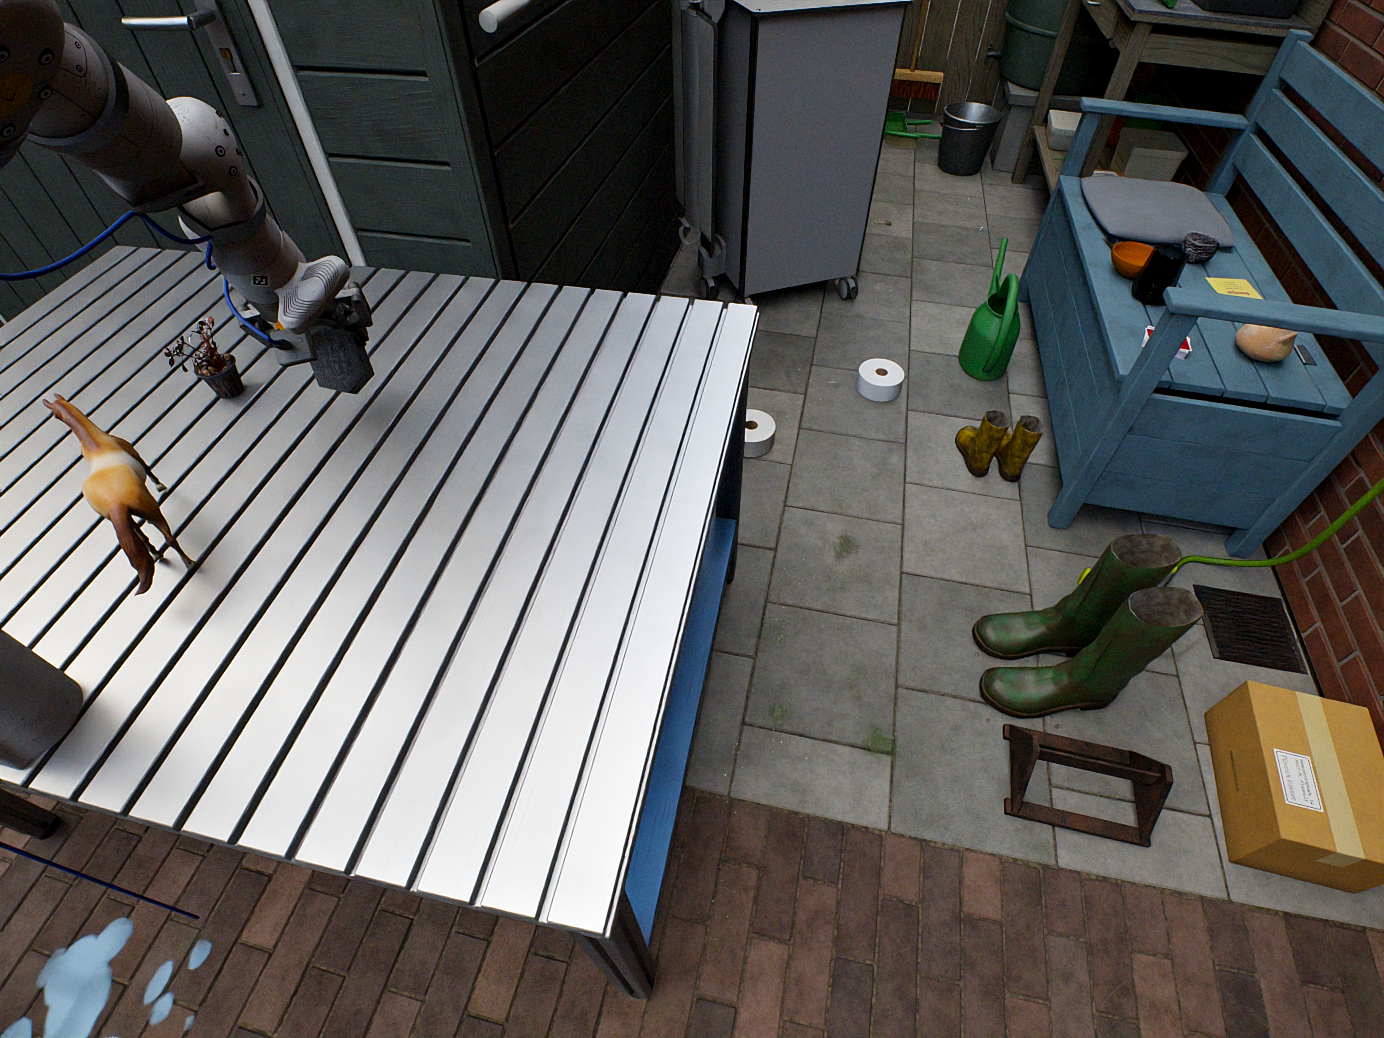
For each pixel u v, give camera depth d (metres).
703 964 1.097
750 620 1.522
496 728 0.629
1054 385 1.846
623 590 0.729
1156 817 1.178
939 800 1.266
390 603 0.718
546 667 0.670
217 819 0.572
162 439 0.883
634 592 0.729
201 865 1.187
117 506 0.656
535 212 1.344
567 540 0.773
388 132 1.089
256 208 0.596
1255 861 1.155
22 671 0.577
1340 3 1.637
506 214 1.231
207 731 0.624
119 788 0.588
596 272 1.743
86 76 0.373
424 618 0.706
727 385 0.953
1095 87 2.783
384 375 0.969
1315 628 1.446
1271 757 1.160
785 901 1.156
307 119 1.096
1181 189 1.873
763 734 1.351
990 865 1.190
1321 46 1.697
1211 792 1.268
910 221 2.746
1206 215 1.779
